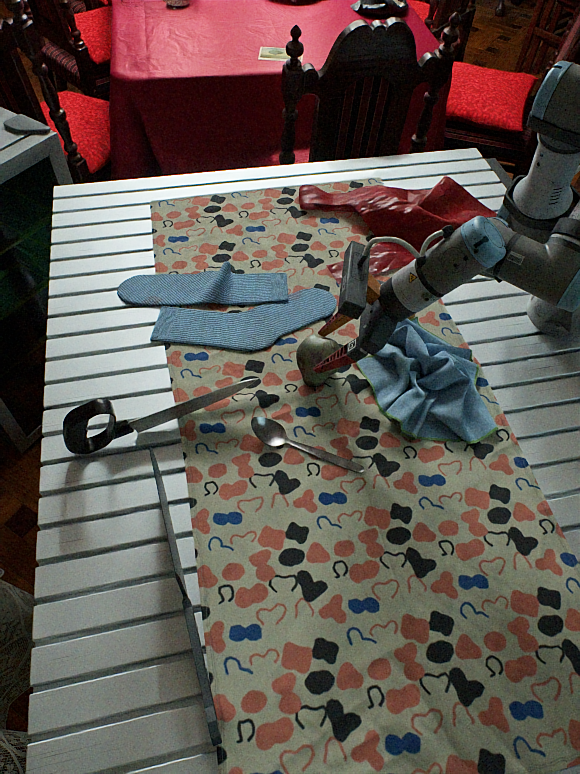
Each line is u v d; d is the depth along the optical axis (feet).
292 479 2.667
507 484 2.696
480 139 7.061
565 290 2.316
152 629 2.249
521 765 2.022
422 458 2.763
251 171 4.168
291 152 4.882
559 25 11.055
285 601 2.331
